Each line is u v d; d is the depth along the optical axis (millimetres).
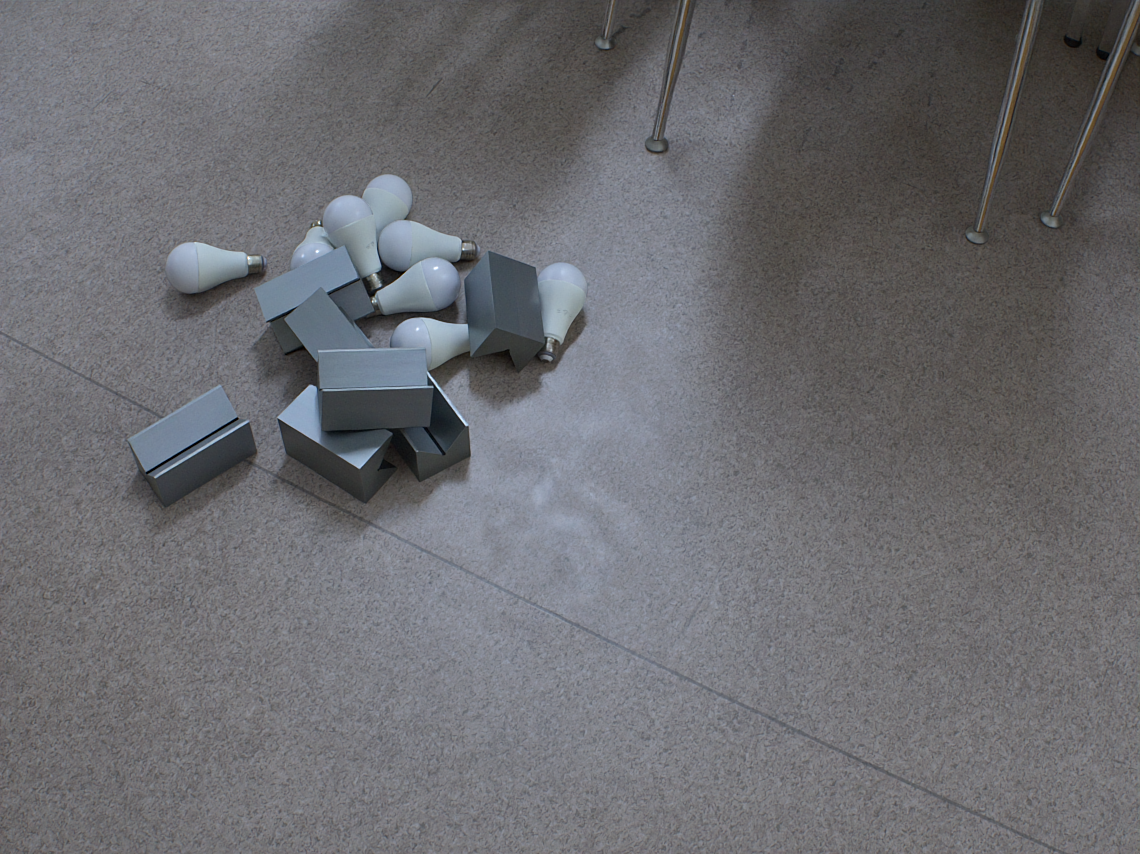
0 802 1477
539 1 2275
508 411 1798
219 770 1512
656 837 1482
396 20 2242
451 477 1740
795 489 1739
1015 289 1936
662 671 1595
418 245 1885
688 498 1729
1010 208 2028
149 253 1944
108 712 1546
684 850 1474
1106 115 2157
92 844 1455
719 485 1741
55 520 1690
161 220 1981
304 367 1833
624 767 1528
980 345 1877
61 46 2208
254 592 1641
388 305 1858
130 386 1810
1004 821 1493
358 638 1611
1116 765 1531
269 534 1687
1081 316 1912
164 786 1498
